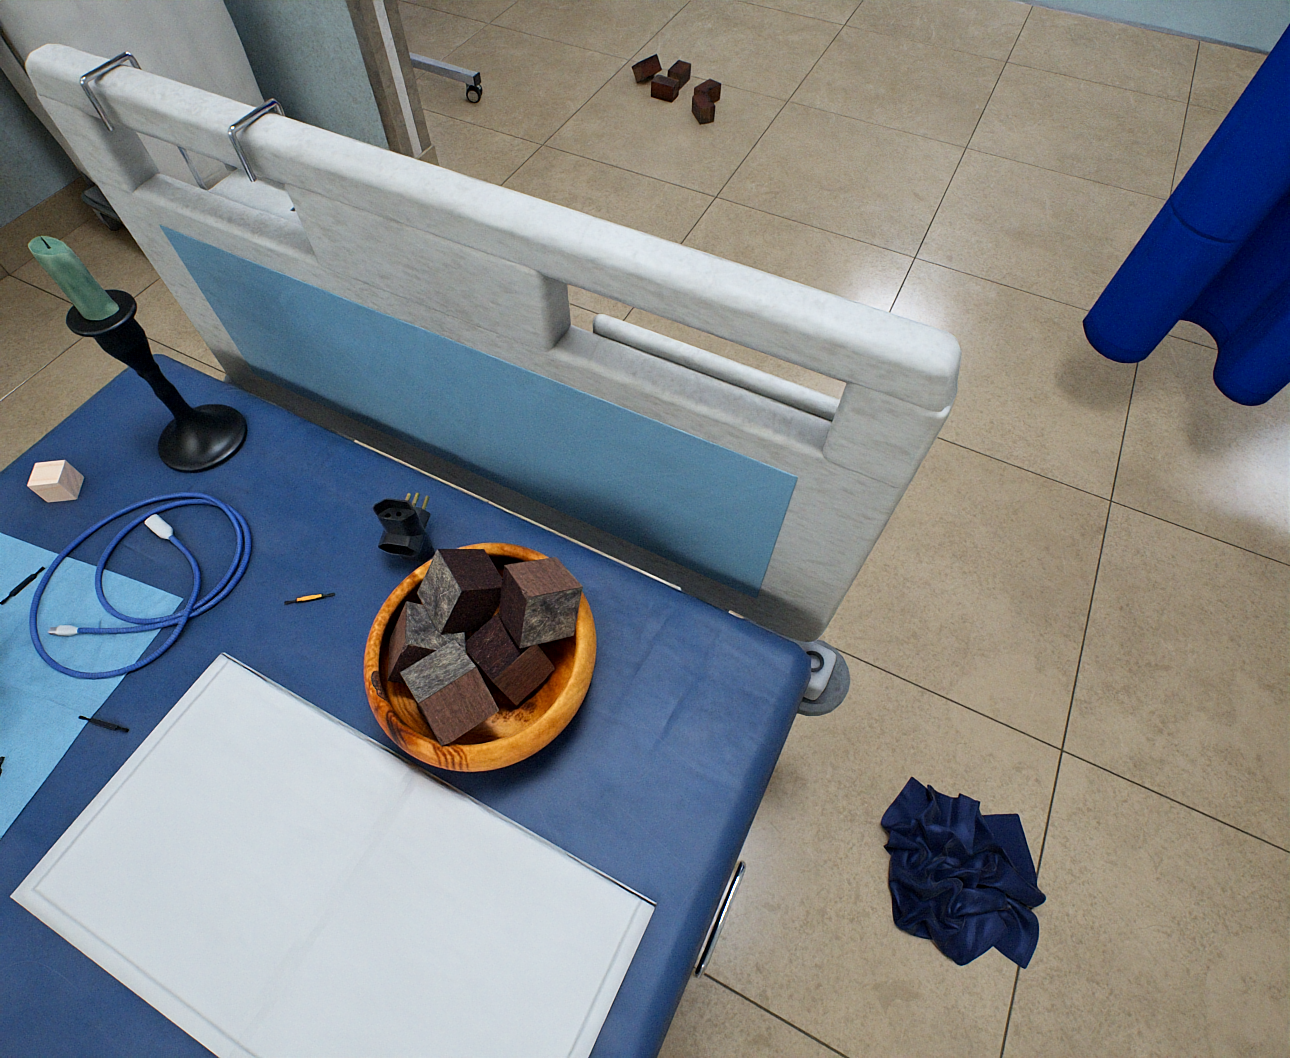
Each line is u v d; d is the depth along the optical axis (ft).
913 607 4.513
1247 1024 3.355
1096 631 4.420
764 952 3.523
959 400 5.422
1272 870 3.705
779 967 3.489
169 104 1.928
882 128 7.385
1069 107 7.587
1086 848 3.766
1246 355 4.390
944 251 6.345
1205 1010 3.386
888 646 4.375
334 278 2.176
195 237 2.383
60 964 1.705
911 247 6.374
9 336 5.816
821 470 1.804
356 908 1.755
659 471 2.150
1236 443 5.194
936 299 6.015
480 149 7.203
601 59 8.148
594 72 7.995
